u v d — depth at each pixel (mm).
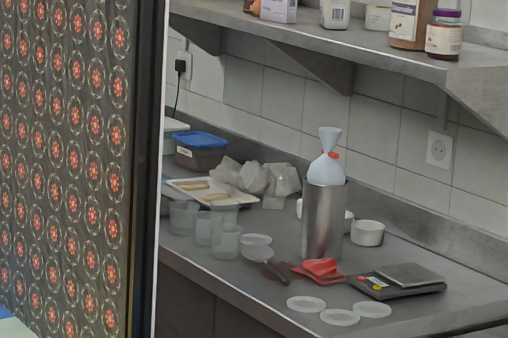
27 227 2553
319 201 2718
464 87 2443
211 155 3512
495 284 2698
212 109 3704
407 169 2971
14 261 2634
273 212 3145
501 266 2712
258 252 2811
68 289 2396
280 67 3382
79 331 2368
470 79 2379
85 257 2313
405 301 2552
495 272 2729
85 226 2301
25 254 2575
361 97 3095
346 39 2652
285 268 2709
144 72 1970
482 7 2708
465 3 2752
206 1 3200
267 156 3451
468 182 2796
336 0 2772
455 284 2680
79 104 2277
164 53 1982
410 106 2940
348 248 2886
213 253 2783
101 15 2165
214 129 3677
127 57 2092
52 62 2368
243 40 3526
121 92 2123
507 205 2699
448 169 2835
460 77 2362
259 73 3472
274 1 2863
